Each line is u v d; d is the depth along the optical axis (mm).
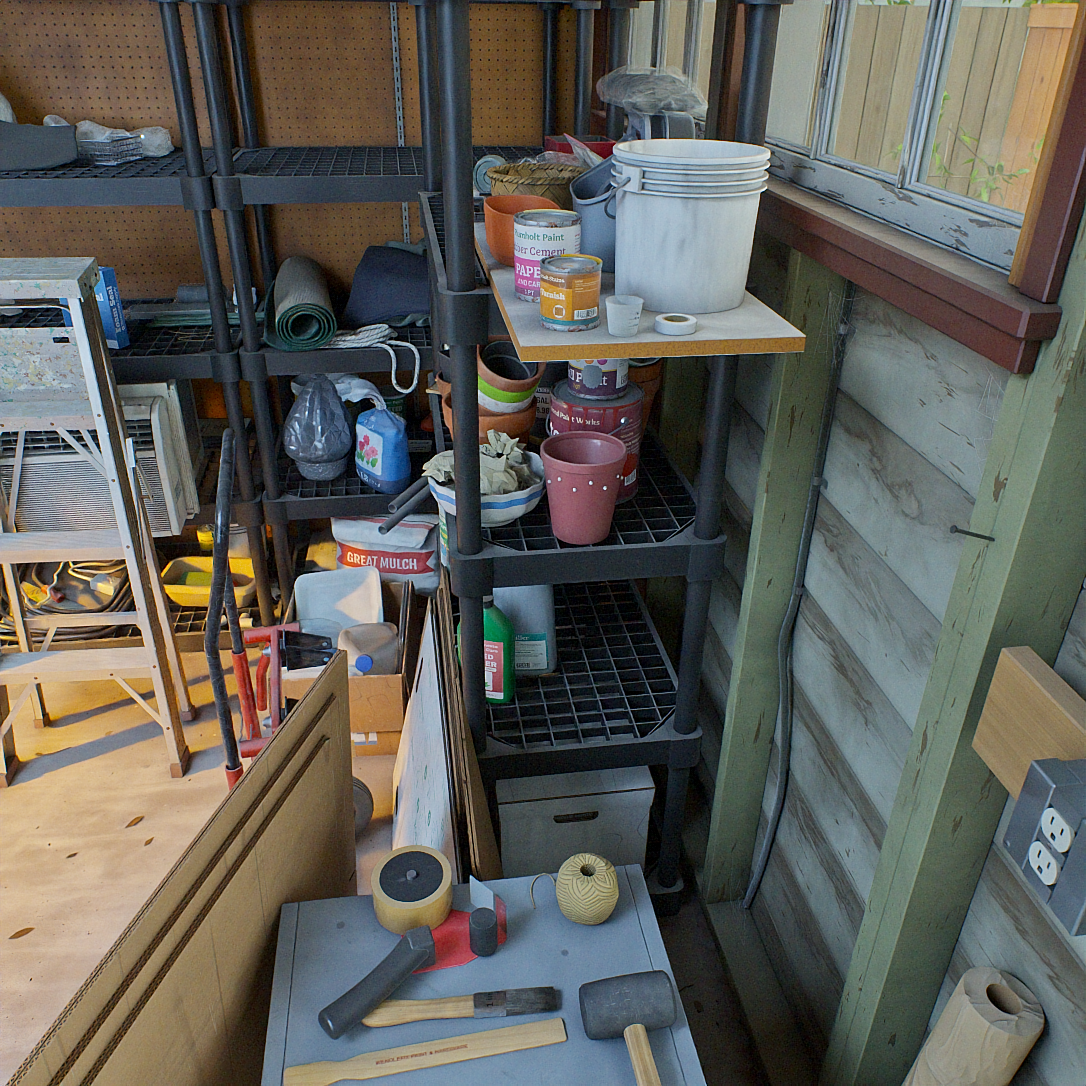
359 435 2662
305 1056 1014
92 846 2175
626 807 1911
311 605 2651
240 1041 1144
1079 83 753
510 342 1699
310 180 2225
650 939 1149
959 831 1091
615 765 1786
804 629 1617
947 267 933
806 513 1543
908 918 1159
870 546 1371
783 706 1673
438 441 1926
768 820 1858
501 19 2650
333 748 1294
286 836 1165
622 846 1975
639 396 1636
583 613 2186
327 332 2425
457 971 1107
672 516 1650
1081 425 837
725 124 1583
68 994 1847
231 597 1748
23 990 1853
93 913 2014
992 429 1060
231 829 1058
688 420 2120
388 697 2347
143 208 2752
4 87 2552
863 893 1457
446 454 1572
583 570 1556
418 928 1109
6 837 2195
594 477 1474
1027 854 810
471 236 1280
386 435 2573
